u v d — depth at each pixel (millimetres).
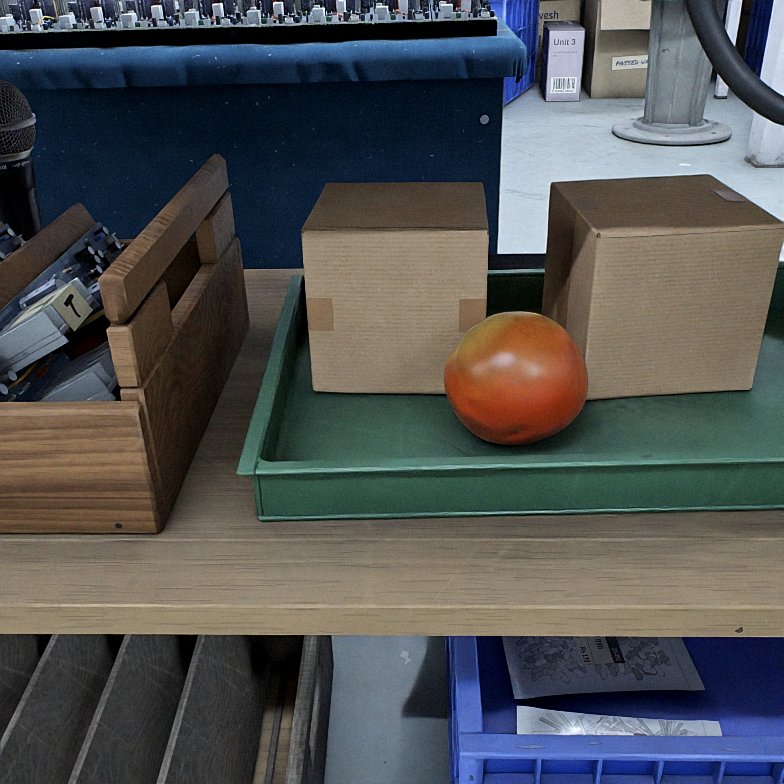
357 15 1075
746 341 476
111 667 755
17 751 624
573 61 3281
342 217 471
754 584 357
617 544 383
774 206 2049
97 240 538
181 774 605
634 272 448
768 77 2286
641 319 463
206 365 483
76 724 688
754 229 442
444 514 402
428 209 481
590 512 402
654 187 503
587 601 351
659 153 2557
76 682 709
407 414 484
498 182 1144
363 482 393
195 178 479
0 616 363
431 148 1126
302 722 591
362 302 474
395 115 1106
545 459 384
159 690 712
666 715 722
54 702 677
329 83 1090
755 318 469
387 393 504
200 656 690
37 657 757
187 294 469
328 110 1106
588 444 450
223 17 1106
